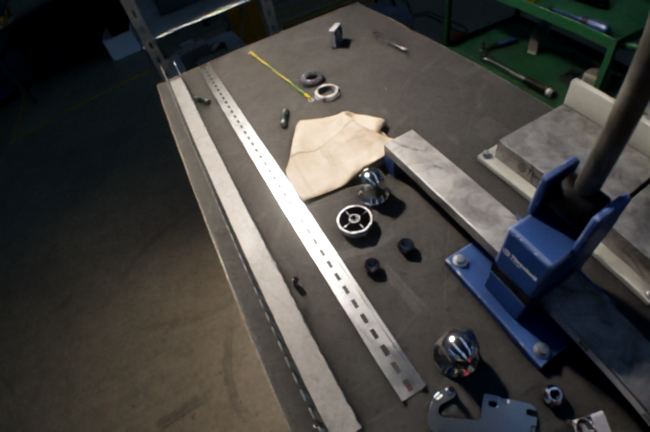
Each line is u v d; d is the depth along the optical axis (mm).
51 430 1234
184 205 1890
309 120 732
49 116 2916
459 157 618
